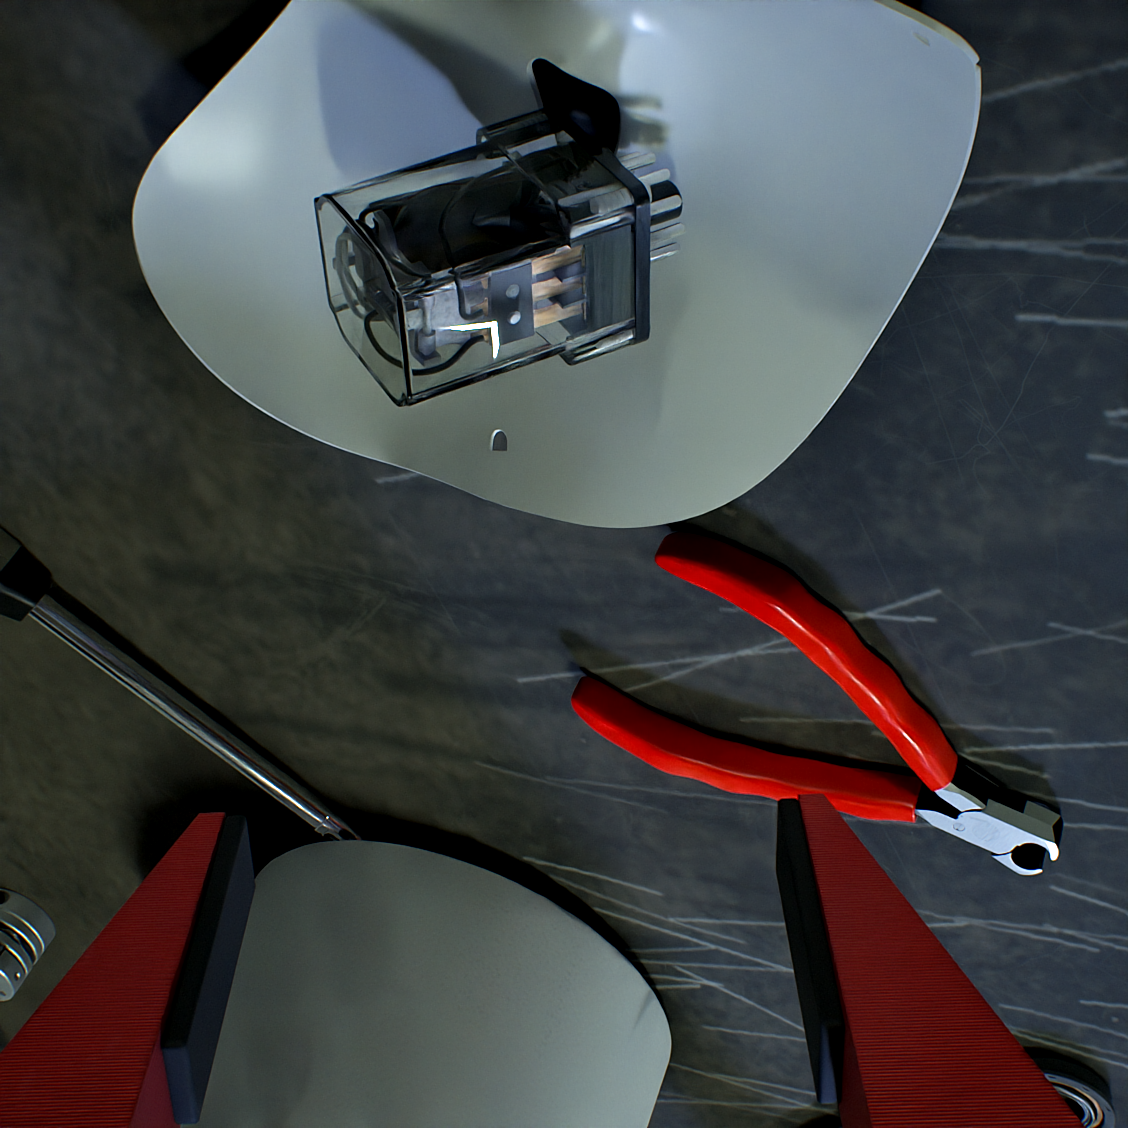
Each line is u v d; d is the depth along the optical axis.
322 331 0.396
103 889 0.658
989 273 0.356
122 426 0.481
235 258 0.390
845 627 0.429
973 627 0.420
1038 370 0.367
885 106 0.318
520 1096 0.509
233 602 0.515
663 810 0.508
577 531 0.446
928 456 0.392
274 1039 0.508
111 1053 0.141
